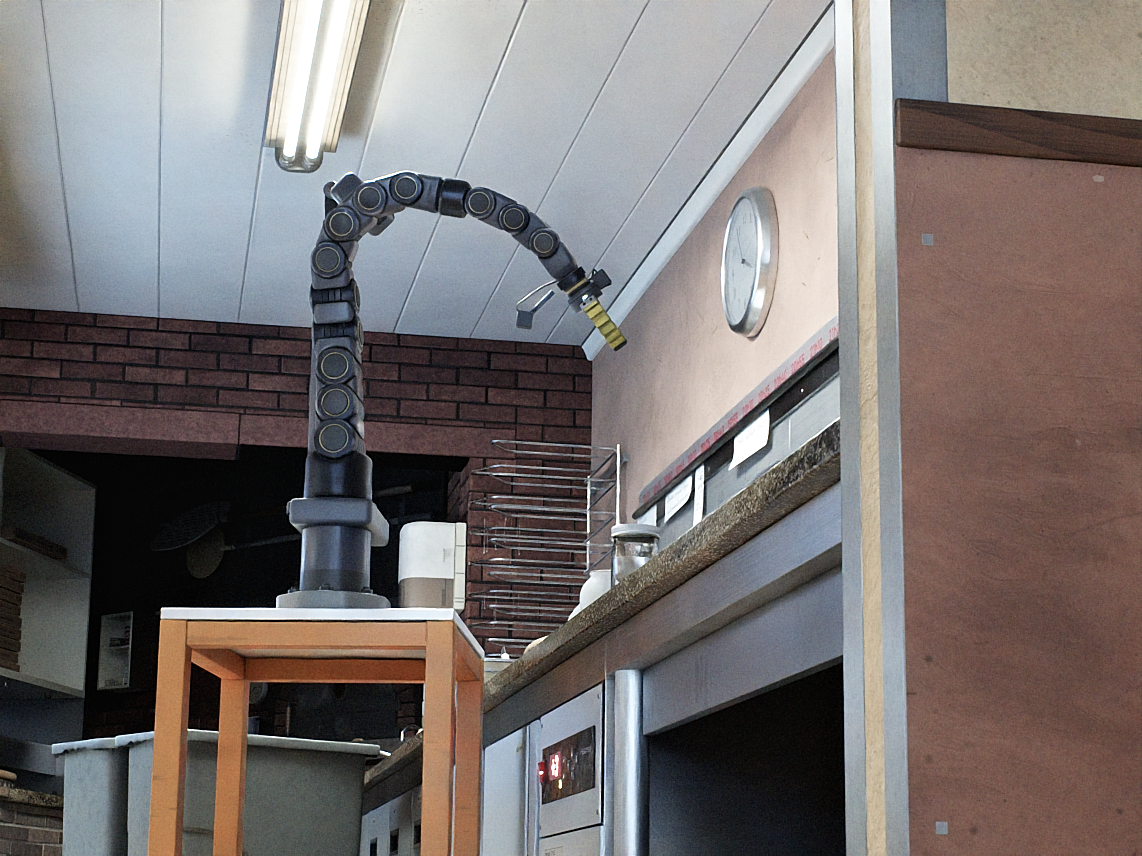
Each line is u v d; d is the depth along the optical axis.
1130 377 1.434
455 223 5.717
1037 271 1.437
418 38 4.540
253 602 7.825
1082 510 1.407
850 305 1.510
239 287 6.311
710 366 5.329
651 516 5.847
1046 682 1.377
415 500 7.375
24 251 6.004
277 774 4.260
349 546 2.977
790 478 1.726
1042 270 1.438
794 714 2.592
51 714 8.124
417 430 6.714
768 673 1.968
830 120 4.430
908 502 1.385
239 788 3.129
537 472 6.766
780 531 1.848
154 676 8.486
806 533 1.772
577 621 2.597
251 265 6.100
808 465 1.679
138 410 6.555
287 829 4.258
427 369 6.768
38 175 5.397
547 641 2.796
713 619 2.093
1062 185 1.454
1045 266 1.439
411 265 6.082
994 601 1.382
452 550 6.685
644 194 5.479
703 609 2.101
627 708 2.482
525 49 4.590
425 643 2.775
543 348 6.854
